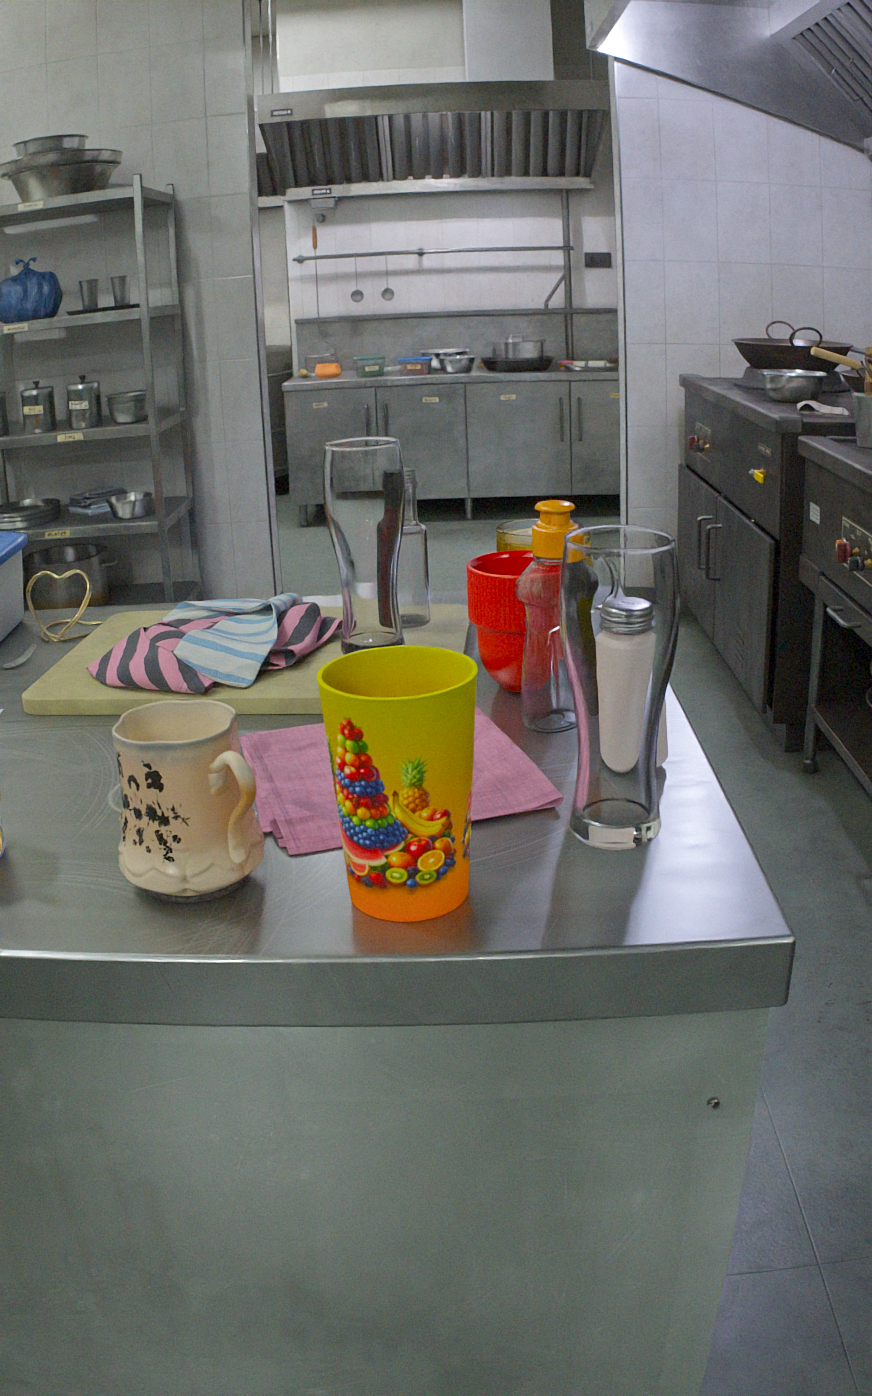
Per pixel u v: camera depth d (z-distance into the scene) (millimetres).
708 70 3527
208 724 643
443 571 4961
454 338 6220
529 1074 596
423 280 6148
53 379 3980
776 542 3616
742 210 3731
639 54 3517
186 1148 622
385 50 5682
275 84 6632
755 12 3439
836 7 2862
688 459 3879
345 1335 682
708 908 587
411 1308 669
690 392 3764
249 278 3854
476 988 566
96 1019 579
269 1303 672
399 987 566
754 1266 1384
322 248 6090
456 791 574
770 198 3711
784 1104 1701
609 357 6238
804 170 3668
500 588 852
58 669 963
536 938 570
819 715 2740
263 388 4033
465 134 5532
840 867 2407
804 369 3381
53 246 3807
